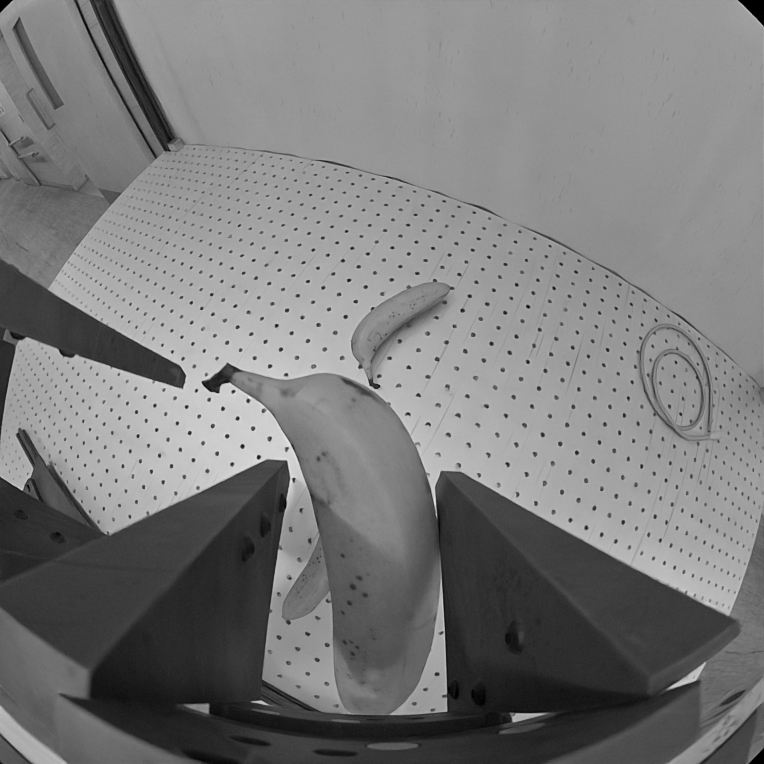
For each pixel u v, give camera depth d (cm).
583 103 25.9
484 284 45.9
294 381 10.9
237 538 6.0
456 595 7.9
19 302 5.2
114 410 44.0
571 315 43.8
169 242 53.5
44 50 36.7
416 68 32.2
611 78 20.7
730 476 33.9
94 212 178.1
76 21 29.1
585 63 20.9
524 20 19.7
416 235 49.3
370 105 41.0
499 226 49.2
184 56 37.9
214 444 41.4
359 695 9.5
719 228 26.0
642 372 40.0
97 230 58.7
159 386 44.5
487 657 5.3
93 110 80.1
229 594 5.3
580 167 34.4
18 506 7.1
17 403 46.4
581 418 39.4
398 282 46.8
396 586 9.2
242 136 57.4
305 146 54.3
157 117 55.7
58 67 50.6
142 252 53.6
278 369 44.0
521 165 39.1
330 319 45.7
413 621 9.3
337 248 49.4
